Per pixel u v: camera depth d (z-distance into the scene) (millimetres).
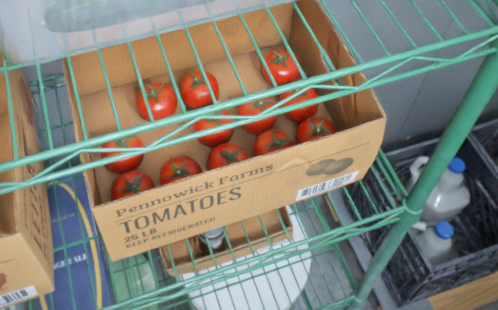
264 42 1038
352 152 791
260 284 1255
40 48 992
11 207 851
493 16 590
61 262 1097
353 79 829
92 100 976
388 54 527
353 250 1730
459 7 1329
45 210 813
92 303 1049
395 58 525
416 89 1562
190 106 942
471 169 1668
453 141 700
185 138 505
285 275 1268
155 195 698
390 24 1288
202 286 811
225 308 1223
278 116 954
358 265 1828
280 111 523
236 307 1225
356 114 849
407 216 859
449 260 1530
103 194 864
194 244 1242
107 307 764
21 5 910
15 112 754
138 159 862
